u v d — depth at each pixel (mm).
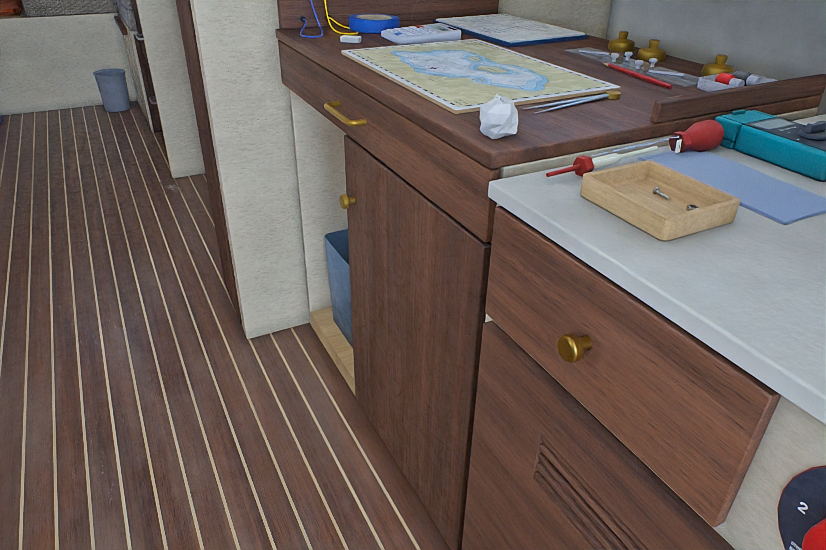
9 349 1671
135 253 2131
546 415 690
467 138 746
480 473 883
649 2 1654
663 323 500
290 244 1644
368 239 1140
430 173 855
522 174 738
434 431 1065
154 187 2617
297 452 1375
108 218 2359
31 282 1962
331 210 1629
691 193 635
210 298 1899
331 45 1210
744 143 764
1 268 2032
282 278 1683
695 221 571
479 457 873
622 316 541
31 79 3421
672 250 553
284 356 1663
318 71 1173
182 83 2537
